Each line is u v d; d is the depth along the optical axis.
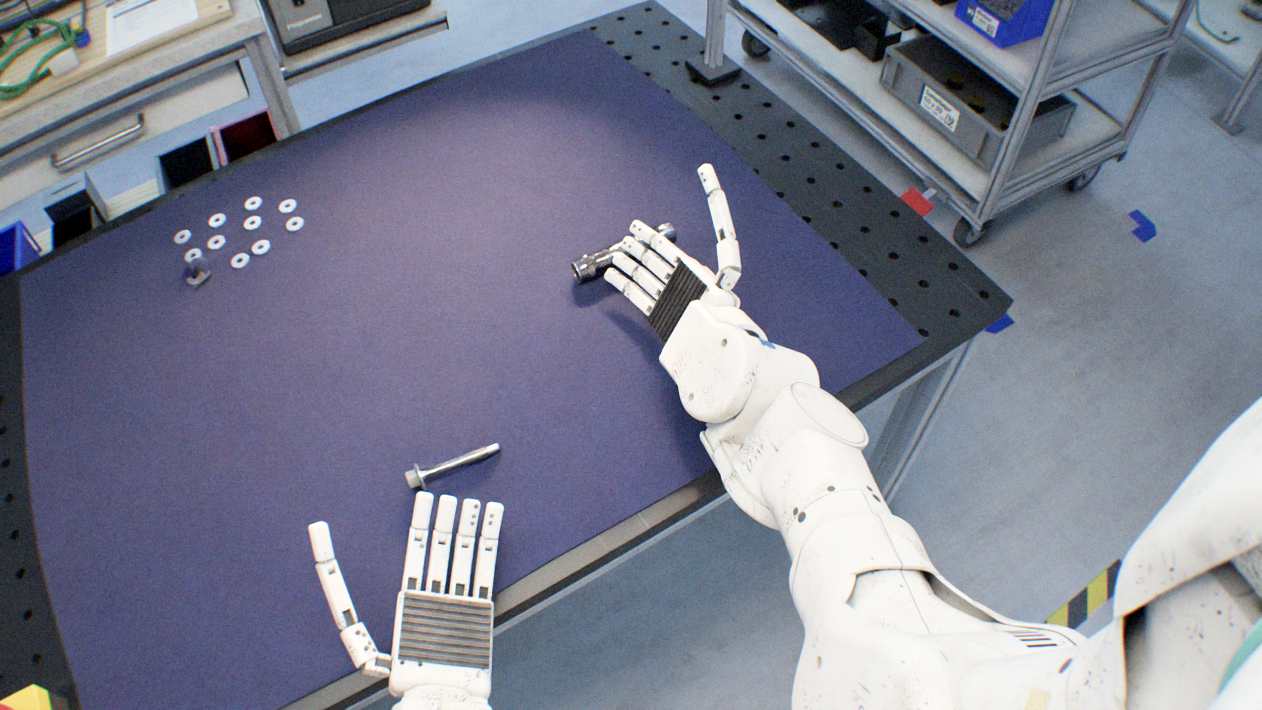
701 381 0.663
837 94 2.070
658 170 1.018
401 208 0.991
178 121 1.199
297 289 0.917
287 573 0.711
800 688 0.441
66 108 1.020
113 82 1.037
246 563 0.717
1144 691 0.229
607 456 0.779
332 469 0.776
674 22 1.232
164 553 0.721
